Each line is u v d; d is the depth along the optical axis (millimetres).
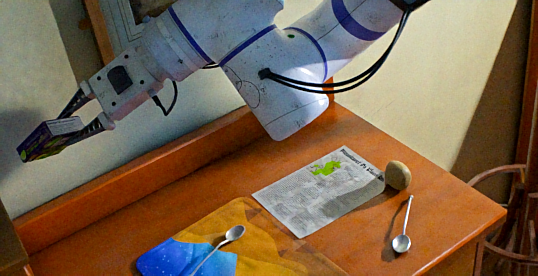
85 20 991
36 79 997
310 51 877
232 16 843
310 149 1193
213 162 1214
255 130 1230
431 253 939
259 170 1170
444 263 941
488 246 1376
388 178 1050
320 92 779
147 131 1160
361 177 1104
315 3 1222
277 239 1018
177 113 1176
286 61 854
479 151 1803
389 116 1504
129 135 1144
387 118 1503
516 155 1892
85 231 1120
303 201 1082
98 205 1118
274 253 995
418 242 961
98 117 916
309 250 987
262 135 1246
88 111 1076
